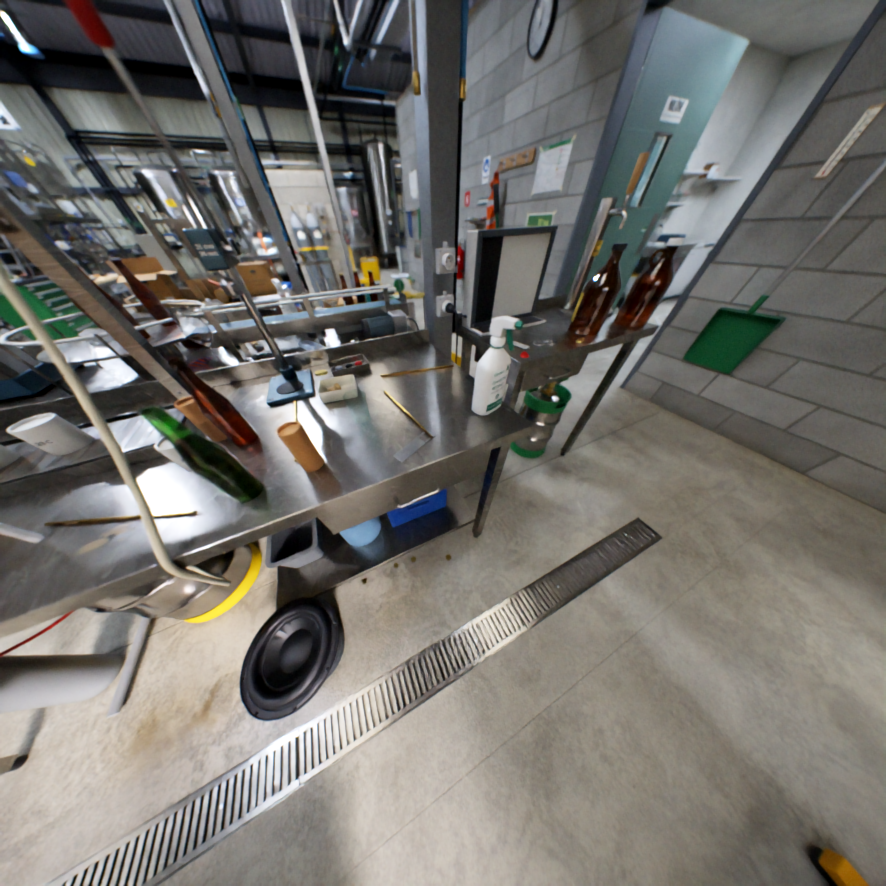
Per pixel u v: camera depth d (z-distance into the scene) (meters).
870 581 1.035
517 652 0.907
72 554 0.402
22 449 0.553
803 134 1.130
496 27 2.218
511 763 0.722
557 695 0.821
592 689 0.829
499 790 0.688
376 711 0.810
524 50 2.071
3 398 0.786
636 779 0.693
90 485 0.514
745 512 1.291
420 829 0.648
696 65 1.736
